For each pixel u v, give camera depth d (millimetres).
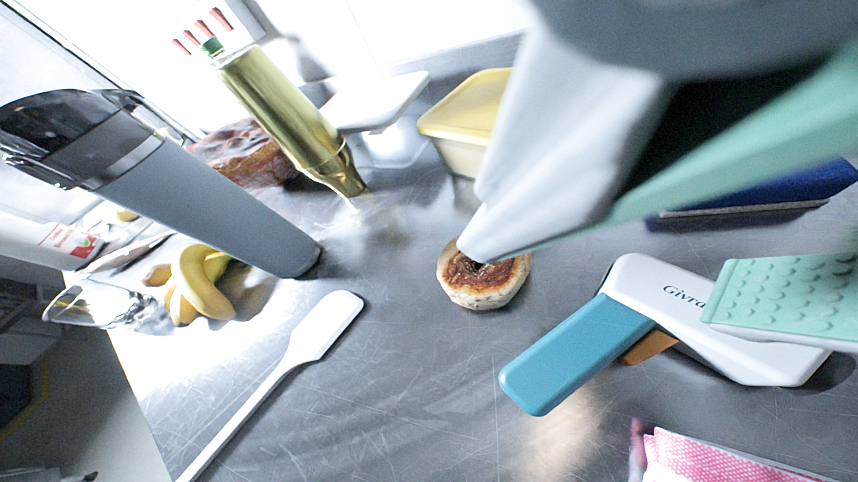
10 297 1814
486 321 227
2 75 859
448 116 288
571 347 164
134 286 517
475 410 193
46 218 1012
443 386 210
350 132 361
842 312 55
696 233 208
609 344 157
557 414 175
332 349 267
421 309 257
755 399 148
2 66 855
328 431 222
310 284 336
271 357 290
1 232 575
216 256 408
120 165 185
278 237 295
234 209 251
